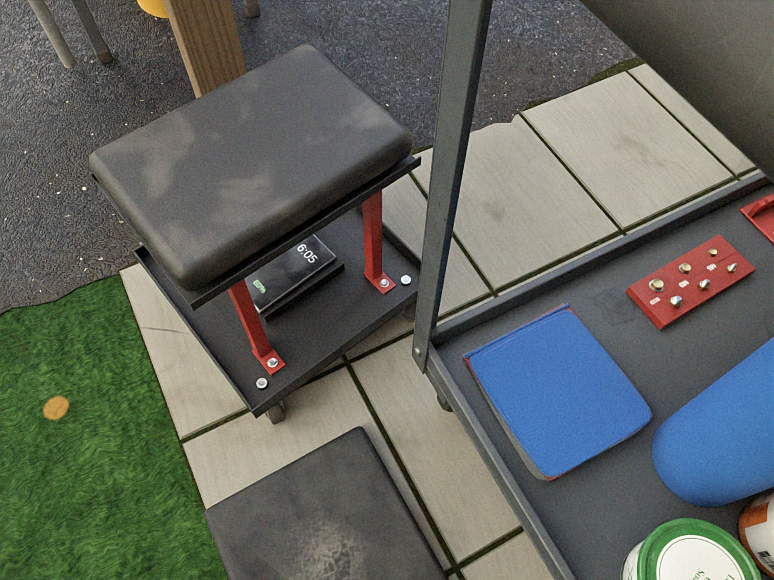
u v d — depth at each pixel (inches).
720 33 4.06
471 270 41.90
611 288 32.63
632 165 46.79
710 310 32.03
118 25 54.18
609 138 48.16
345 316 36.43
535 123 48.87
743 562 22.94
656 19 4.39
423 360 29.92
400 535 32.04
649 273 33.13
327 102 29.27
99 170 27.21
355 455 34.10
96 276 41.39
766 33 3.88
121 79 50.77
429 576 31.08
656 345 30.98
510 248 42.87
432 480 34.84
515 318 31.65
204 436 35.95
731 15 4.01
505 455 28.10
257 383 33.96
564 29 54.68
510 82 51.19
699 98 4.37
